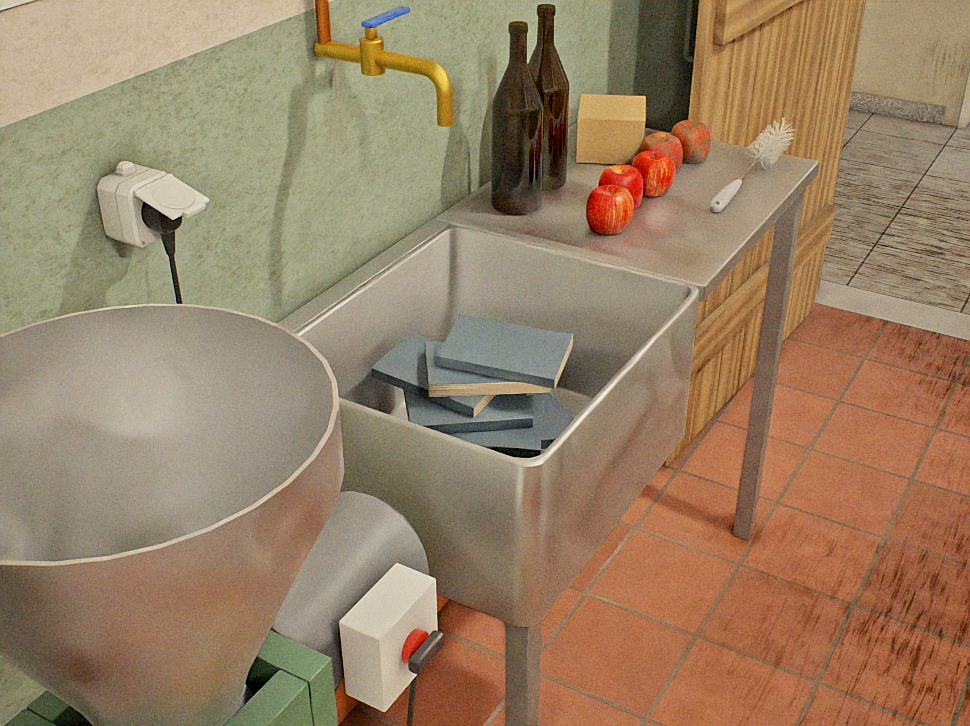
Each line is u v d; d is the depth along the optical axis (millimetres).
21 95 1184
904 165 4332
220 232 1501
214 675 919
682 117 2851
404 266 1809
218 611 821
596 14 2284
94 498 1066
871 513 2621
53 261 1276
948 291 3502
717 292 2679
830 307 3422
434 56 1825
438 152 1911
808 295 3302
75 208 1283
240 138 1486
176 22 1339
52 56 1204
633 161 2001
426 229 1900
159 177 1308
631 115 2099
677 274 1763
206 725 997
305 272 1682
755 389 2357
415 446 1439
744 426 2910
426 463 1443
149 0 1296
